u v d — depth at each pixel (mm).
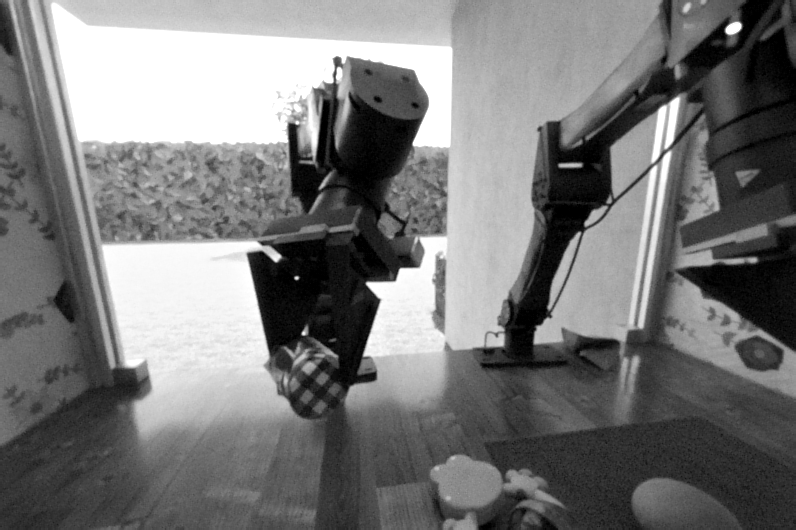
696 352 635
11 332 432
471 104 2112
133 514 318
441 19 2471
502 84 1671
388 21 2487
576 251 469
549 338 1344
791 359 497
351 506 323
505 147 1665
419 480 354
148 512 320
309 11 2352
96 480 360
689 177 635
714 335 602
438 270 3596
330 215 218
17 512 322
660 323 708
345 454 394
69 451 406
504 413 470
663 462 373
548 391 527
